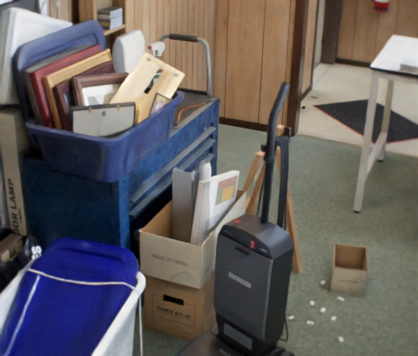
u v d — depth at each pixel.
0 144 2.511
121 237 2.423
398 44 3.666
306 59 5.226
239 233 2.210
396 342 2.570
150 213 2.987
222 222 2.508
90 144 2.137
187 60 4.165
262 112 4.621
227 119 4.749
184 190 2.583
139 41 2.945
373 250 3.227
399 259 3.149
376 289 2.917
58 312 2.446
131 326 2.274
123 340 2.208
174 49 3.944
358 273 2.836
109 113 2.179
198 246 2.333
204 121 2.994
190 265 2.384
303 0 4.151
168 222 2.658
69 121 2.304
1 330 2.126
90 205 2.413
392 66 3.216
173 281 2.450
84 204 2.424
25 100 2.362
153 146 2.468
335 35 6.231
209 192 2.390
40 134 2.210
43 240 2.598
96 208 2.407
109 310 2.369
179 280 2.436
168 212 2.636
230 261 2.271
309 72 5.424
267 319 2.250
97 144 2.125
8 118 2.412
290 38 4.309
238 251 2.212
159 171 2.654
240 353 2.385
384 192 3.821
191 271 2.394
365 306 2.800
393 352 2.513
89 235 2.478
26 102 2.367
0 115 2.423
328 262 3.126
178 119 2.817
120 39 2.826
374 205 3.669
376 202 3.703
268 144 2.108
